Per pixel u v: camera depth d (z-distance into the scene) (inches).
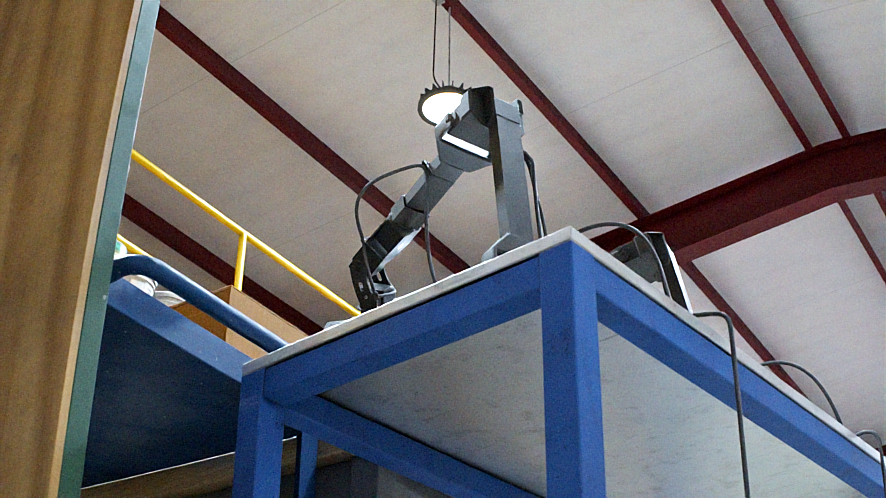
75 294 50.14
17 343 51.02
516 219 64.55
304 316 424.94
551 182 375.44
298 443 67.67
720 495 72.23
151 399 64.50
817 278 431.66
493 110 68.53
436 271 409.94
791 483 70.79
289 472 69.80
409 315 52.91
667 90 344.62
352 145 354.57
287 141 350.90
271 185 366.61
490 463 67.78
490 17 316.88
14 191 56.64
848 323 459.96
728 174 378.29
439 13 314.42
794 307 446.74
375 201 363.15
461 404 61.31
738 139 364.55
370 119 346.00
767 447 66.09
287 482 69.74
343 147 354.99
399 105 342.14
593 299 48.19
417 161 362.67
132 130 55.78
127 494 74.94
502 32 321.67
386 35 319.50
